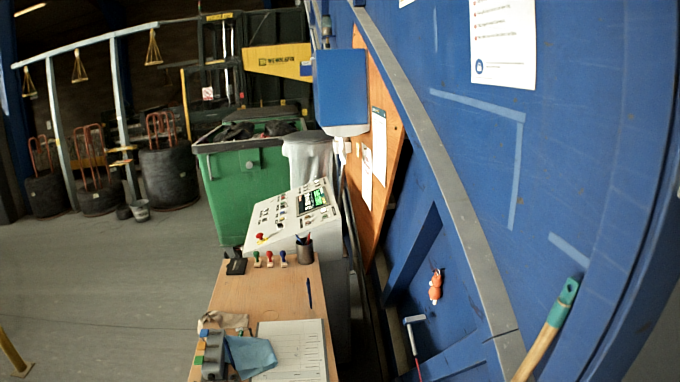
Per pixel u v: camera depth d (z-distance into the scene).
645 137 0.210
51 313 2.199
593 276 0.286
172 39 8.748
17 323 1.979
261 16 6.137
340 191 2.192
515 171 0.518
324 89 1.340
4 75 3.784
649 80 0.194
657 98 0.189
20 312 2.126
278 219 1.675
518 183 0.512
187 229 3.959
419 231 0.910
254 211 1.915
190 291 2.710
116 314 2.321
